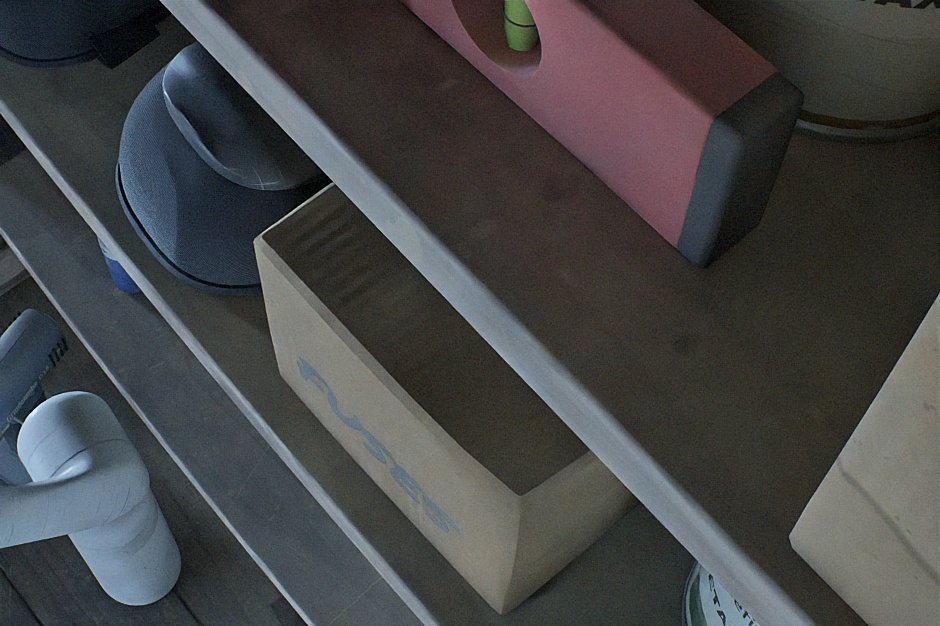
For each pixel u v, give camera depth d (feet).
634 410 1.031
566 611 1.962
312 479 2.055
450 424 1.675
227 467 3.187
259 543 3.099
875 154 1.152
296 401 2.115
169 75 2.160
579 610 1.964
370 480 2.055
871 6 1.010
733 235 1.076
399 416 1.728
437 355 1.717
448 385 1.698
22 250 3.459
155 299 2.223
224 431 3.231
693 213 1.044
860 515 0.862
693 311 1.073
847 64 1.071
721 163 0.974
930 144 1.159
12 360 4.317
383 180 1.126
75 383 5.096
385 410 1.759
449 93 1.171
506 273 1.086
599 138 1.089
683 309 1.074
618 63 1.002
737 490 1.001
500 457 1.663
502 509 1.679
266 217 2.102
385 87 1.172
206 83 2.126
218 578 4.745
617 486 1.816
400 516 2.028
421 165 1.134
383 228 1.171
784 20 1.058
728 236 1.068
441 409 1.683
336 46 1.193
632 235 1.106
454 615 1.956
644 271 1.090
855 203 1.127
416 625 3.015
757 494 1.000
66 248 3.465
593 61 1.028
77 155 2.329
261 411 2.105
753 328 1.067
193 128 2.094
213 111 2.108
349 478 2.056
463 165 1.135
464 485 1.703
